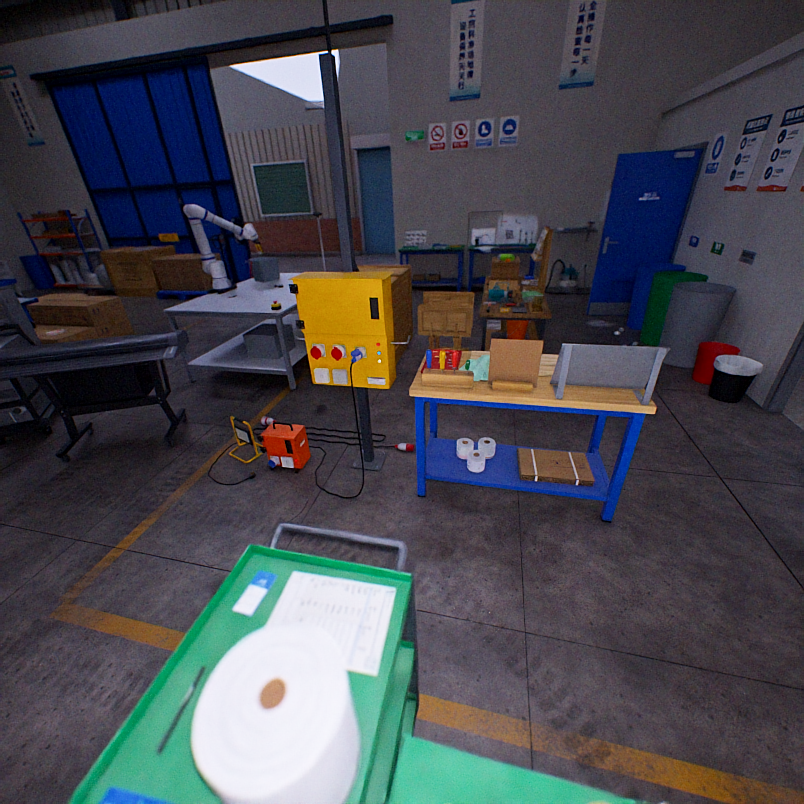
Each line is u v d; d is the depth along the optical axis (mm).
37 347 2726
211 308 3724
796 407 3152
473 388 2015
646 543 2045
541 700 1445
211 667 853
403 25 5910
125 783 688
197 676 830
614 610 1735
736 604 1732
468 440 2484
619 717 1388
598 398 1860
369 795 893
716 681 1472
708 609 1718
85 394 2868
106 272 8213
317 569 1065
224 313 3600
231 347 4414
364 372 2215
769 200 3280
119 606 1867
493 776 684
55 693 1544
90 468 2871
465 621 1722
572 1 5350
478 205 6863
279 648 659
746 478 2446
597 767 1272
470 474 2337
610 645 1605
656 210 4794
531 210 6706
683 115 5006
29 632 1773
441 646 1633
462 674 1535
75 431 3057
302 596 993
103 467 2874
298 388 3908
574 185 6383
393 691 1077
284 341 3605
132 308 7320
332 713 573
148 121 7457
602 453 2740
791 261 2983
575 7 5371
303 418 3372
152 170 7902
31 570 2079
